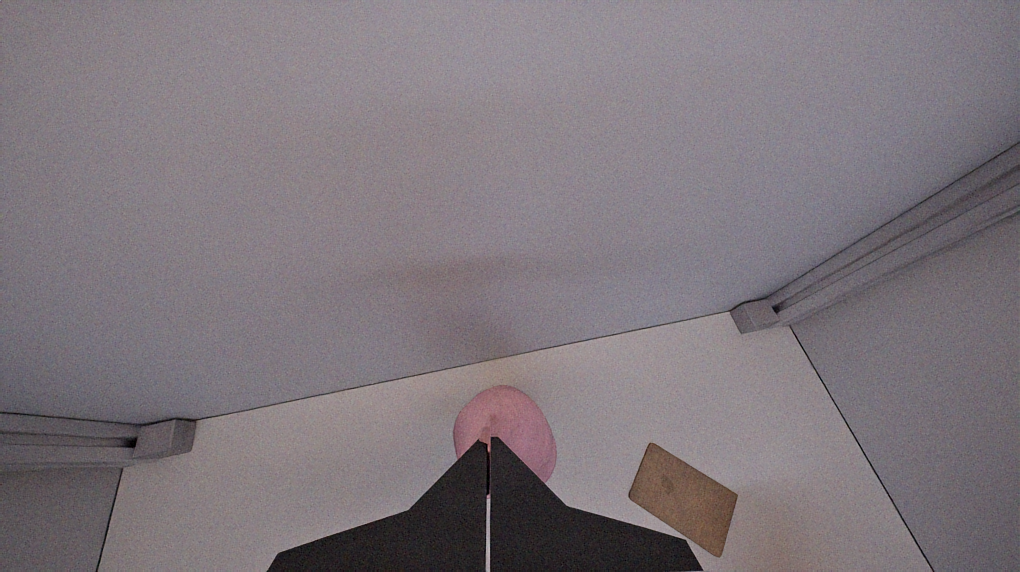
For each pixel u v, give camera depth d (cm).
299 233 19.2
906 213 34.4
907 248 34.8
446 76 13.3
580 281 33.0
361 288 25.8
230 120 13.1
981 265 32.9
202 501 43.3
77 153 13.0
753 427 47.9
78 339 24.0
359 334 33.3
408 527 7.3
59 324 22.0
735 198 25.6
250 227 18.1
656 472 45.0
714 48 14.6
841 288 41.8
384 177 17.0
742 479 45.1
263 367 35.6
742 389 50.1
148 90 11.6
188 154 13.9
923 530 41.4
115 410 37.7
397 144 15.5
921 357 38.7
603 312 42.9
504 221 22.2
